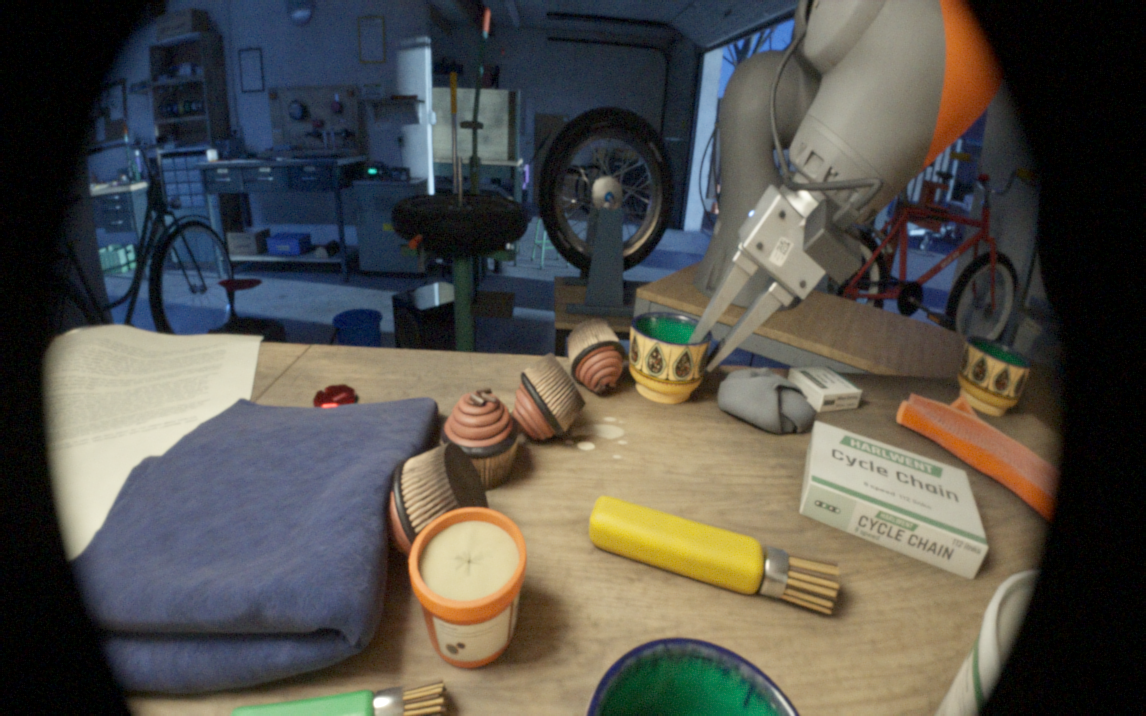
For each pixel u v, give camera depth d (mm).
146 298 3384
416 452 347
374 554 248
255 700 211
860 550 323
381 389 487
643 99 7948
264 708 196
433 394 485
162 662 199
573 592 287
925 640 255
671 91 7481
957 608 274
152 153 3955
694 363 468
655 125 8107
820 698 230
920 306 1547
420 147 4039
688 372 469
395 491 275
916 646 252
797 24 706
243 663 208
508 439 358
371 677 231
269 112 3886
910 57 293
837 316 948
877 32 301
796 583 272
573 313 1897
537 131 8055
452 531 263
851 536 336
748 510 359
